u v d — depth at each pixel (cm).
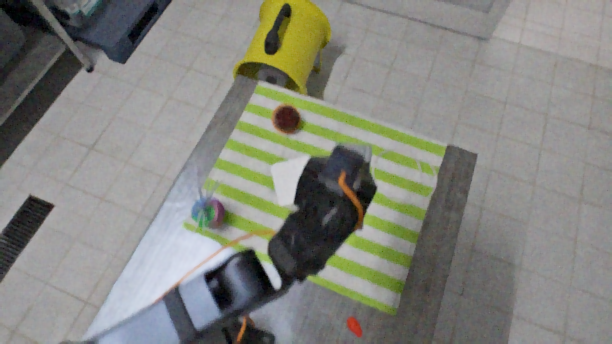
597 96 199.7
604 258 165.2
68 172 185.6
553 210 174.4
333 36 219.0
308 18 176.5
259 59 160.7
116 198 179.7
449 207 92.0
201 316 41.4
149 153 189.3
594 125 192.5
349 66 210.0
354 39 217.9
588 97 199.5
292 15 173.7
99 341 41.8
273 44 159.9
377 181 94.9
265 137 100.6
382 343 79.9
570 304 157.6
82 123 197.1
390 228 89.9
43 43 191.0
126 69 211.2
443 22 216.2
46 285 163.6
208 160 98.1
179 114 198.6
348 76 207.2
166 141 192.0
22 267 166.9
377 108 198.4
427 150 98.3
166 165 186.5
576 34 217.2
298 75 169.0
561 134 190.6
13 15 212.1
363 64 210.4
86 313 158.7
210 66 211.3
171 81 207.4
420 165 96.6
